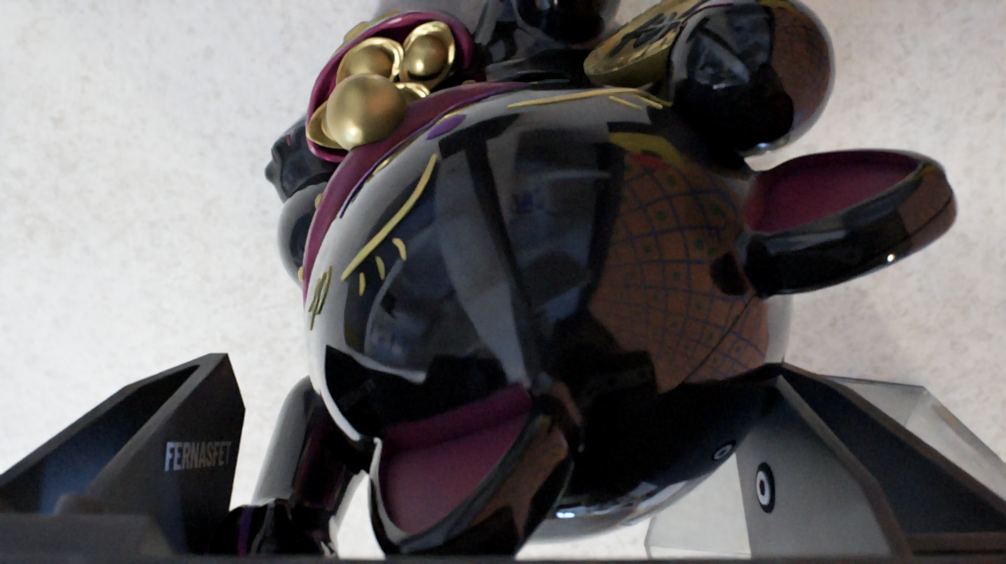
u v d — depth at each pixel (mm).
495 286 87
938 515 98
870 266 85
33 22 192
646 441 90
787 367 113
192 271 220
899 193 83
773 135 107
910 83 203
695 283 89
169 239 216
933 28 198
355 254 100
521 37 165
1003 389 242
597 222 88
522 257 87
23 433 241
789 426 102
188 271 220
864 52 200
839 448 89
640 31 144
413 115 142
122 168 208
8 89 199
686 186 93
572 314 86
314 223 137
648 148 95
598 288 86
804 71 102
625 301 86
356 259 99
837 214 86
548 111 100
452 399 89
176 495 99
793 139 109
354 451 106
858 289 227
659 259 88
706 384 91
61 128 203
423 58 164
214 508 113
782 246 88
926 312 231
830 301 229
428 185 97
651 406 89
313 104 174
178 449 100
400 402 93
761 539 112
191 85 199
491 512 73
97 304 224
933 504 98
